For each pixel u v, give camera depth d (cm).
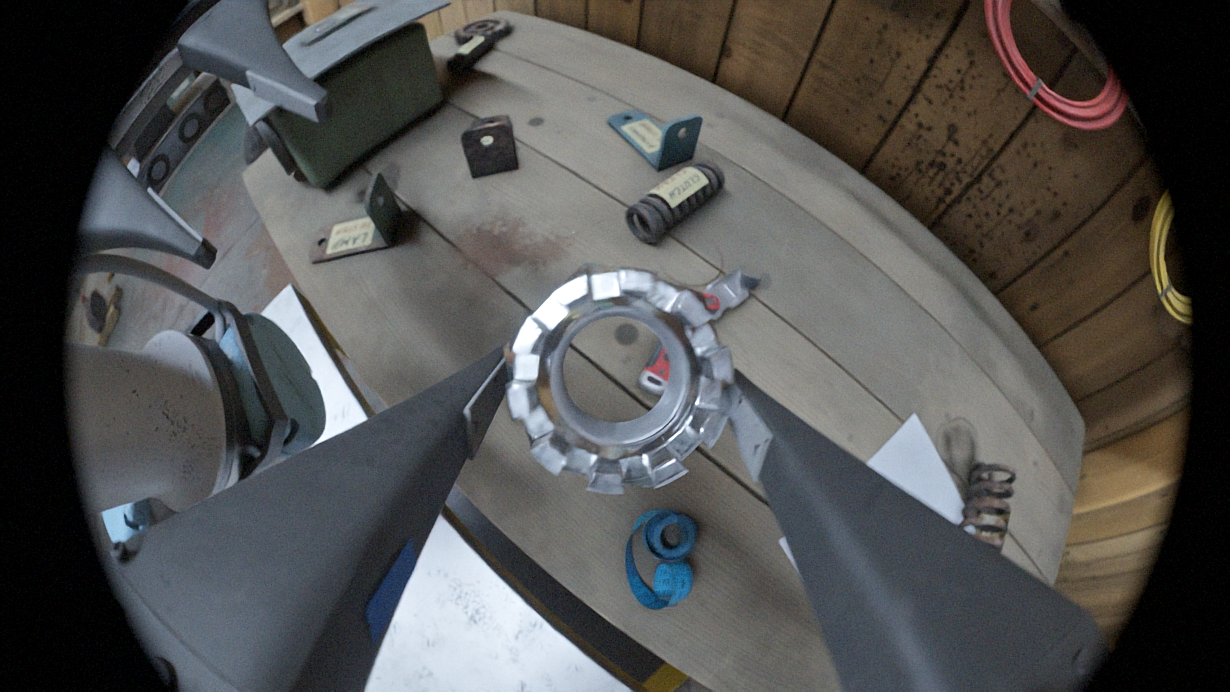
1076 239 28.1
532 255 38.4
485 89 49.2
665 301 8.4
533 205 40.9
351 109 34.5
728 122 49.6
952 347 39.4
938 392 36.9
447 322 35.2
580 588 28.1
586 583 28.3
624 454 8.7
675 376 9.9
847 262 42.0
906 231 45.6
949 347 39.3
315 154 34.4
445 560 28.3
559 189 42.0
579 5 55.9
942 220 45.5
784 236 42.3
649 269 38.9
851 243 43.3
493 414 8.1
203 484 10.2
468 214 39.9
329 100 6.4
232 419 12.3
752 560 29.8
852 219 44.9
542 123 46.4
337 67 29.3
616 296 8.4
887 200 47.5
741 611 28.1
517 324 35.7
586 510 30.4
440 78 50.5
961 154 36.3
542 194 41.6
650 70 53.6
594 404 33.6
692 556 29.6
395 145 43.9
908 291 41.6
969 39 23.7
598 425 10.1
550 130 45.9
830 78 42.3
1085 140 18.7
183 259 128.0
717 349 8.0
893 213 46.6
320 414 19.6
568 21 60.6
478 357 34.2
